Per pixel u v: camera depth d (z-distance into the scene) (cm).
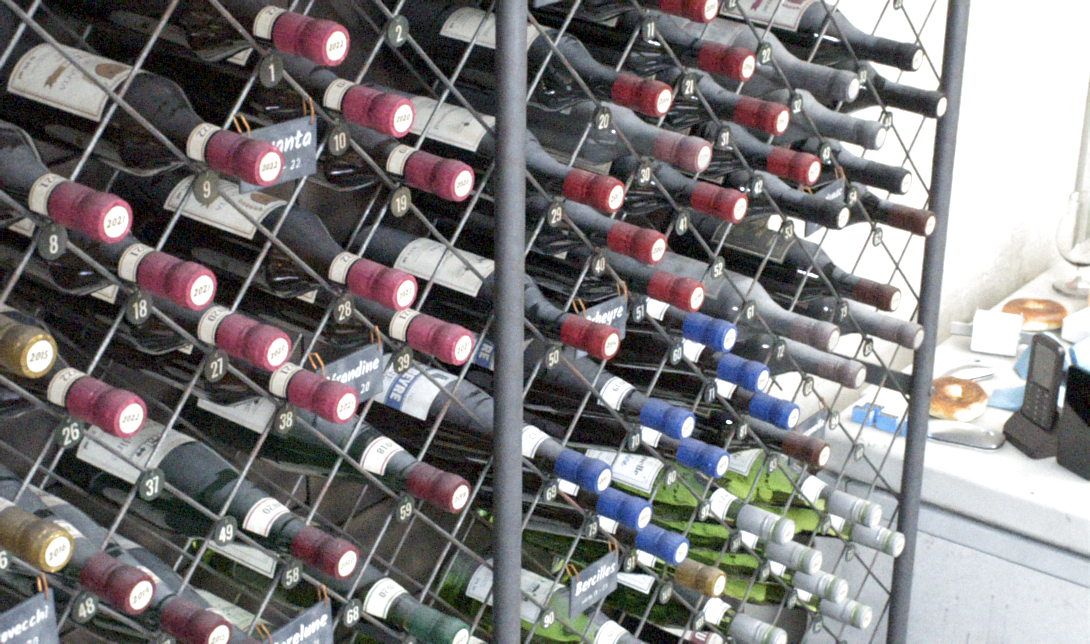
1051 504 264.9
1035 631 272.9
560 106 187.3
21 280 158.3
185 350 160.7
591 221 190.3
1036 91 342.3
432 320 168.0
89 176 170.1
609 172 202.1
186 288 139.2
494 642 192.9
